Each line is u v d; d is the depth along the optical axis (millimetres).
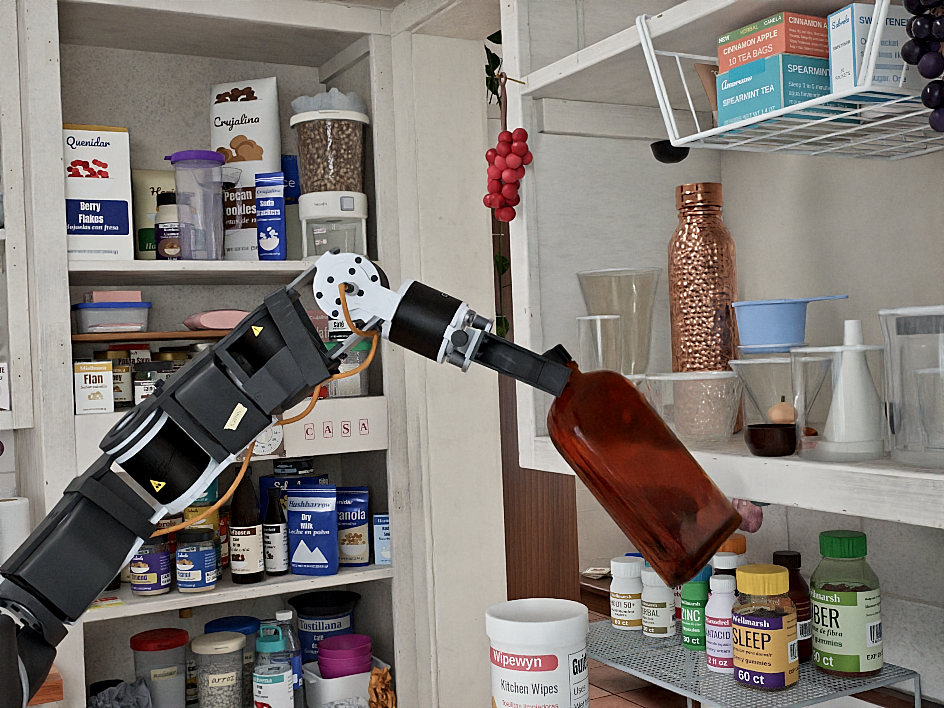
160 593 2035
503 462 2434
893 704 1136
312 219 2180
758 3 918
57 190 1897
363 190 2216
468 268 2197
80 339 1935
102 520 866
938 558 1108
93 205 1949
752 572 1012
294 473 2228
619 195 1298
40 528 854
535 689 1090
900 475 776
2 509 1816
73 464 1900
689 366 1140
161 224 2172
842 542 1041
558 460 1170
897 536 1152
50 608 830
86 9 2066
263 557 2264
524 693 1093
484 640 2197
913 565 1136
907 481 771
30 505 2070
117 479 895
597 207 1282
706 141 1342
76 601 830
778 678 998
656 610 1208
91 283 2222
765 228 1310
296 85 2521
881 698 1150
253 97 2248
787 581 1016
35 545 836
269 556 2151
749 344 1089
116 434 891
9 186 1957
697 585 1153
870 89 787
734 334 1142
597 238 1281
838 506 828
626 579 1246
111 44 2297
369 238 2361
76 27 2173
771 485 890
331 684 2174
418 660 2194
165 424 900
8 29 1962
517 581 2445
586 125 1256
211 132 2278
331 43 2357
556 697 1091
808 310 1254
